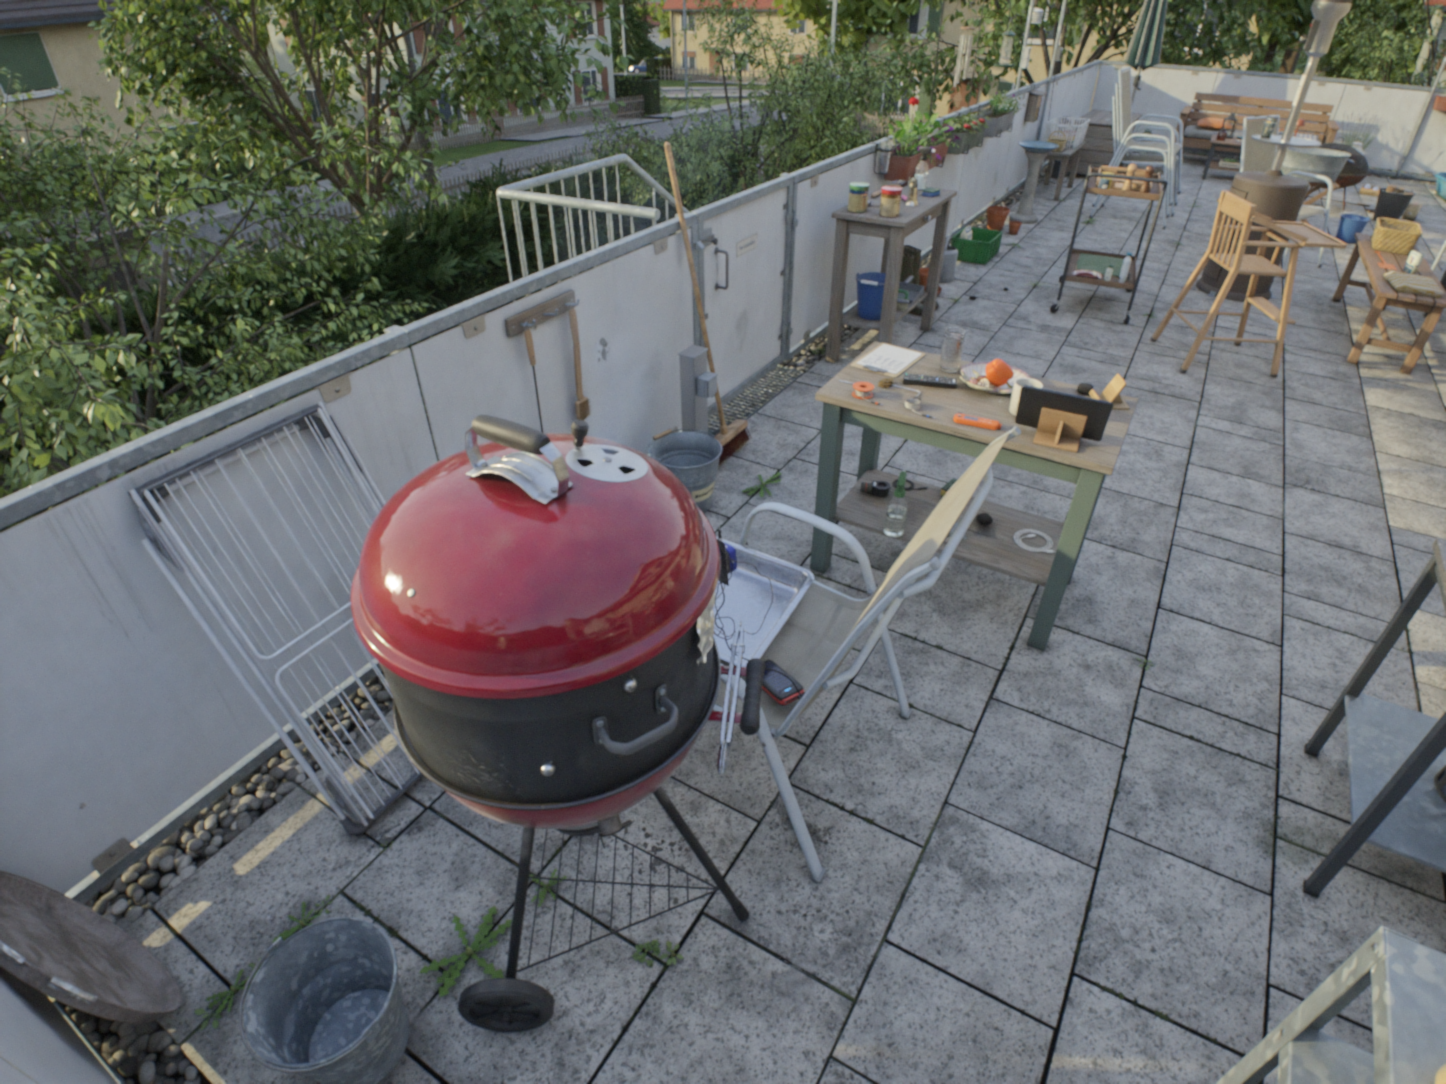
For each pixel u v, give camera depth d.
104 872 1.829
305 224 5.674
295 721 1.884
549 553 1.045
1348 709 1.982
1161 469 3.455
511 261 11.766
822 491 2.674
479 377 2.425
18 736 1.582
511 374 2.542
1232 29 14.358
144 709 1.811
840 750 2.221
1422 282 4.123
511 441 1.086
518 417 2.635
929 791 2.104
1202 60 13.782
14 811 1.615
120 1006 1.386
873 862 1.935
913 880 1.895
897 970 1.719
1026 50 6.660
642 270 2.971
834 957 1.745
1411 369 4.279
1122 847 1.954
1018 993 1.672
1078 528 2.244
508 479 1.153
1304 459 3.527
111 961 1.640
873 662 2.502
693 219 3.149
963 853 1.951
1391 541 3.019
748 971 1.722
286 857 1.952
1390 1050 0.683
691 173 10.687
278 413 1.886
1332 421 3.830
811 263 4.248
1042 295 5.347
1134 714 2.324
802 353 4.549
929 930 1.792
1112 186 4.700
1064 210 7.349
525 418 2.667
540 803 1.190
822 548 2.808
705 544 1.223
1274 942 1.740
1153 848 1.949
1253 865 1.900
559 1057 1.580
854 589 2.800
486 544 1.051
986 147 6.531
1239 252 3.946
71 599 1.600
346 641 2.290
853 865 1.930
